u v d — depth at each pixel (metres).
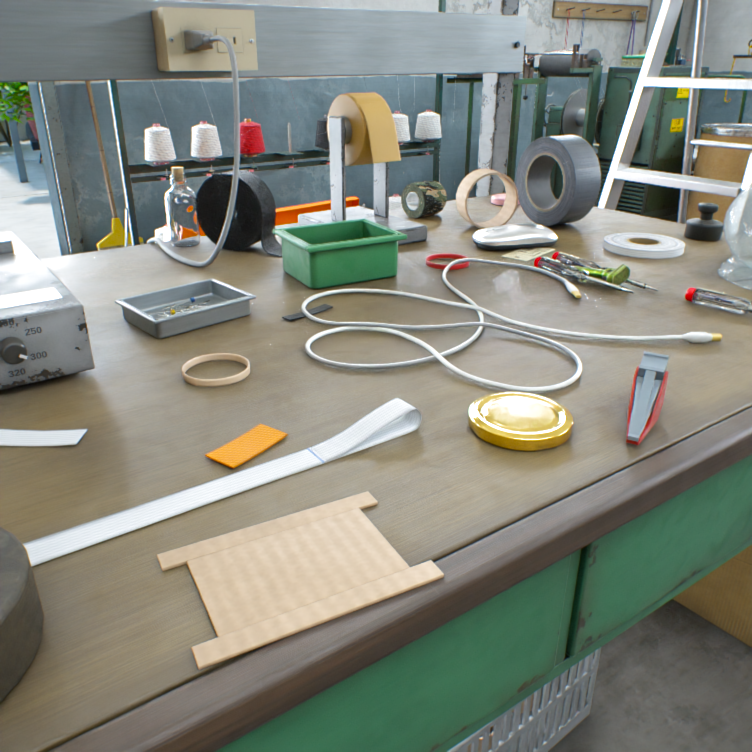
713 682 1.249
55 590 0.327
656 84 1.843
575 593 0.445
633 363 0.568
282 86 4.081
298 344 0.608
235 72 0.768
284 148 4.223
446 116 4.833
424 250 0.904
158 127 3.028
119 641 0.298
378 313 0.681
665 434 0.461
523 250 0.899
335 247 0.733
